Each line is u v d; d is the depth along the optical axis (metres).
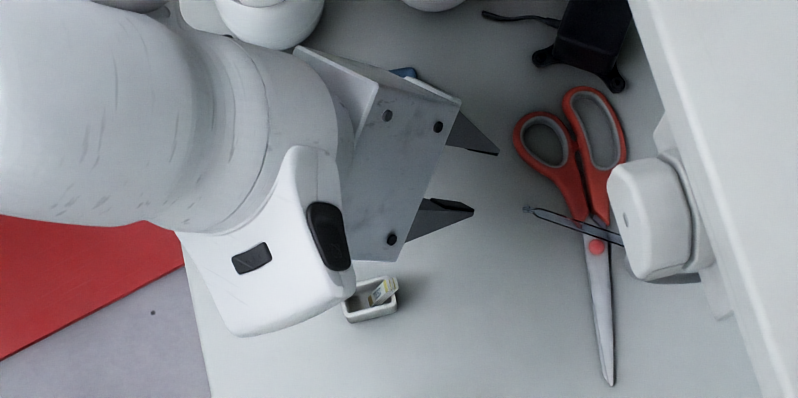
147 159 0.416
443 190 0.799
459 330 0.770
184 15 0.845
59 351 1.685
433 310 0.775
